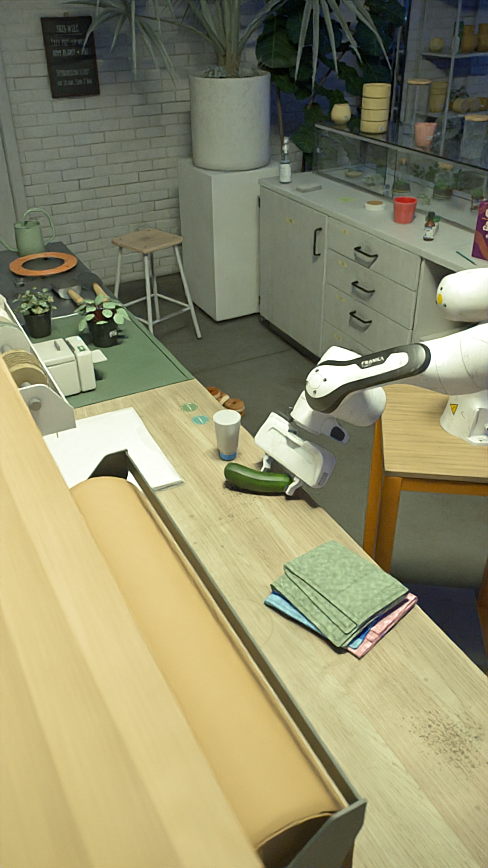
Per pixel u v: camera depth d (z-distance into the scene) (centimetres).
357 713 106.8
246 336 430.5
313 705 108.1
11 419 74.4
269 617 123.1
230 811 39.1
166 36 443.5
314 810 65.9
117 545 96.1
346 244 331.6
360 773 98.8
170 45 447.0
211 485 155.4
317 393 132.5
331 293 354.0
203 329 440.0
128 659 47.9
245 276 439.0
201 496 152.1
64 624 50.6
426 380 123.4
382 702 108.4
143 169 476.5
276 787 67.1
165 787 40.3
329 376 131.7
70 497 63.0
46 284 259.8
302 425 147.0
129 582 90.5
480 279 144.1
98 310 216.5
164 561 94.5
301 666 114.3
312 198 354.7
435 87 528.0
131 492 108.8
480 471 154.1
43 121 434.3
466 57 550.6
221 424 156.2
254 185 412.5
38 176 448.2
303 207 356.7
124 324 228.7
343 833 64.7
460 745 102.2
